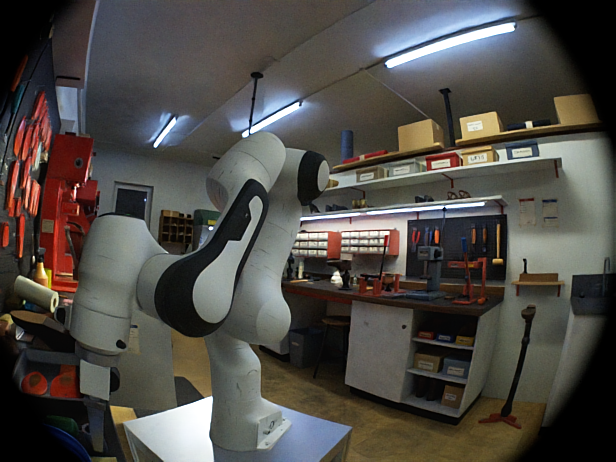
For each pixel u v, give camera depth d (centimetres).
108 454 24.8
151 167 497.1
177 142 429.9
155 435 49.5
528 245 171.7
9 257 74.4
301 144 435.4
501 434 113.3
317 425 65.3
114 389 28.5
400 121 326.8
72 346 52.3
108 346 27.9
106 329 28.1
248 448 51.3
